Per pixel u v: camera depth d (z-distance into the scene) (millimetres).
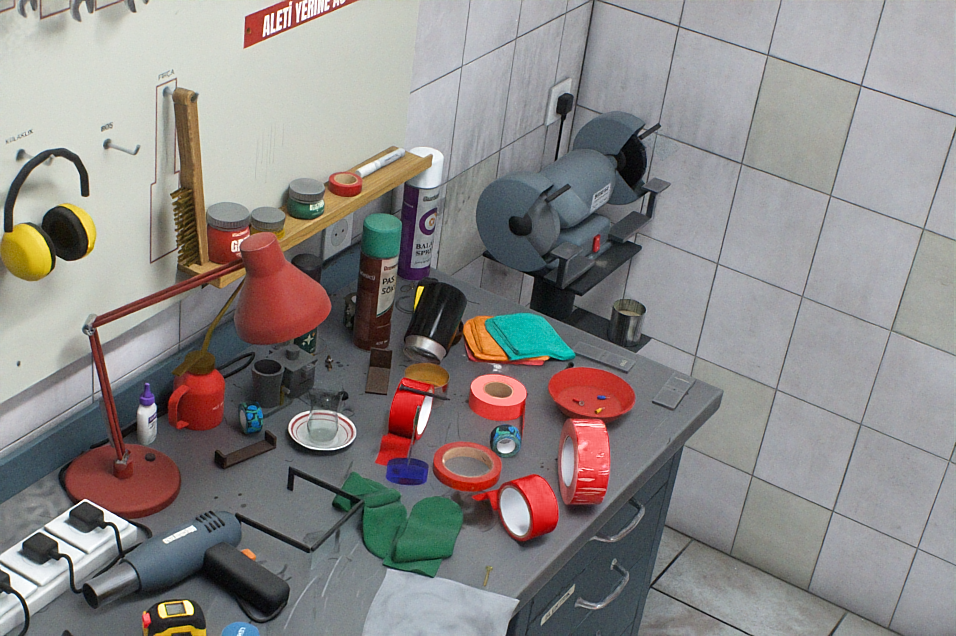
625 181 3333
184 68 2273
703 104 3370
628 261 3647
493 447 2562
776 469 3675
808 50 3191
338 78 2622
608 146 3318
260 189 2559
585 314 3372
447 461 2552
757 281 3486
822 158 3276
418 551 2330
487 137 3240
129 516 2350
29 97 2032
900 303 3325
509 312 2946
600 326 3339
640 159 3310
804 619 3697
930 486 3474
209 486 2436
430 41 2893
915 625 3654
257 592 2203
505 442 2611
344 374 2723
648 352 3728
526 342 2819
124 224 2300
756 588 3769
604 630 2930
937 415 3390
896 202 3230
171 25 2211
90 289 2294
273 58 2446
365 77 2691
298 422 2568
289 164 2601
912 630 3665
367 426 2607
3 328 2168
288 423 2590
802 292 3438
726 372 3633
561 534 2432
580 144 3353
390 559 2332
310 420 2581
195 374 2505
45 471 2408
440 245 3256
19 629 2144
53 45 2031
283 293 2160
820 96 3220
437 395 2531
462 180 3222
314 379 2701
